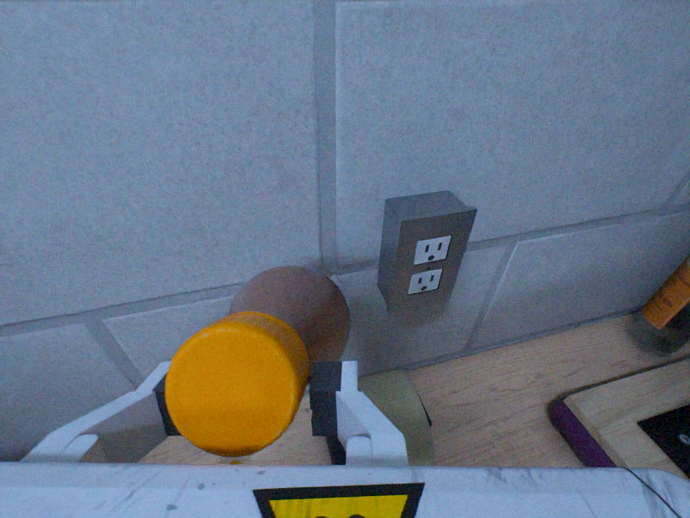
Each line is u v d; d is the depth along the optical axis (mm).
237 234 283
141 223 254
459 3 218
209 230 274
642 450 365
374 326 422
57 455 77
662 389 420
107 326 309
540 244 406
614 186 373
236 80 212
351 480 61
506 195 337
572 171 341
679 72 298
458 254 309
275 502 57
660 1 252
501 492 57
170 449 422
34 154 208
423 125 265
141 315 311
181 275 294
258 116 229
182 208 256
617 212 405
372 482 60
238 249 293
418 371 507
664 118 328
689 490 57
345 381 100
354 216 303
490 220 354
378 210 306
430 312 436
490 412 458
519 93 270
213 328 87
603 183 365
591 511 54
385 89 240
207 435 87
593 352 533
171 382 87
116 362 343
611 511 54
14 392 329
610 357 526
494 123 281
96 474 64
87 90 195
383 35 217
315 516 54
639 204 406
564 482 59
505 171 317
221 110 220
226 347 87
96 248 257
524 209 357
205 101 214
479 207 338
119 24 180
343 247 323
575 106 292
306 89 226
